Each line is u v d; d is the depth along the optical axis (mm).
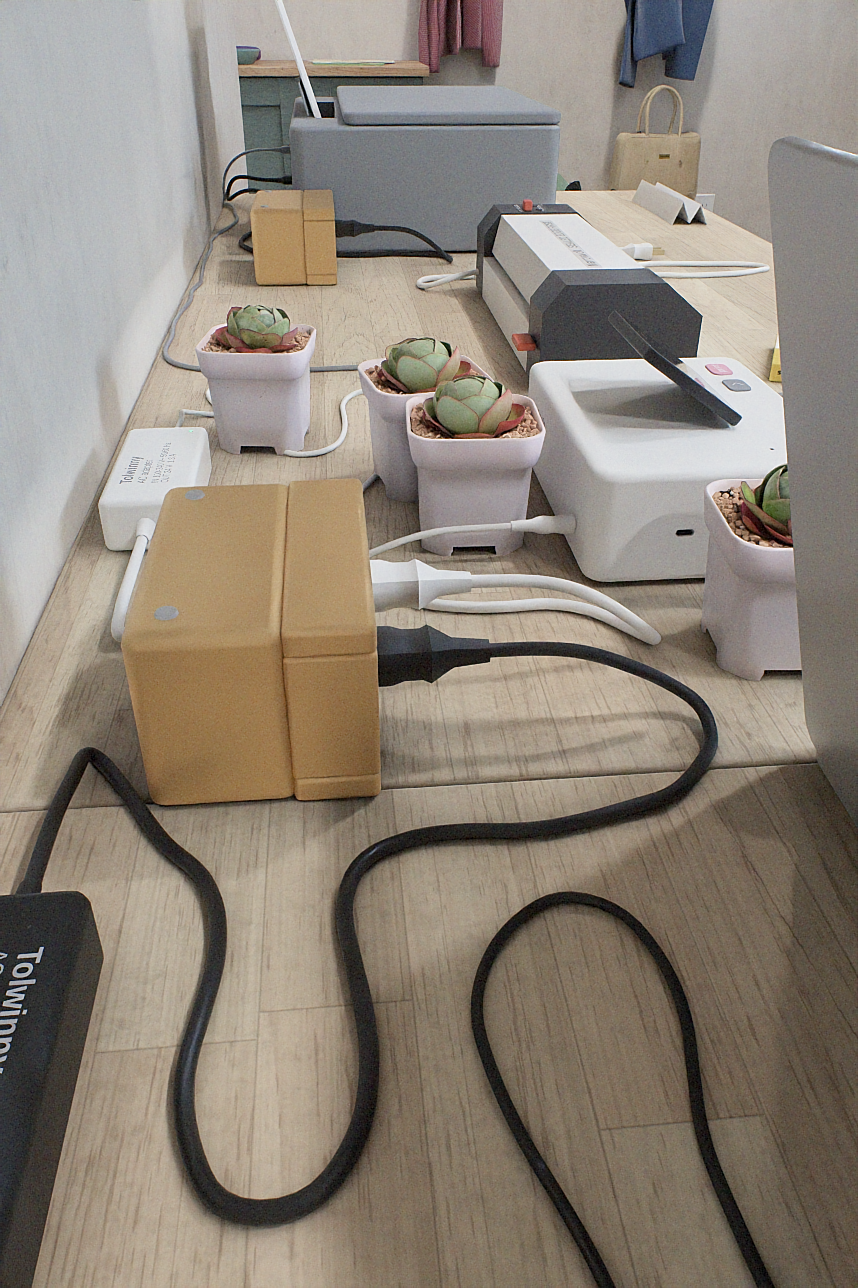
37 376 497
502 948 310
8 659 434
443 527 510
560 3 3118
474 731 403
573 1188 248
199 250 1161
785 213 272
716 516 422
